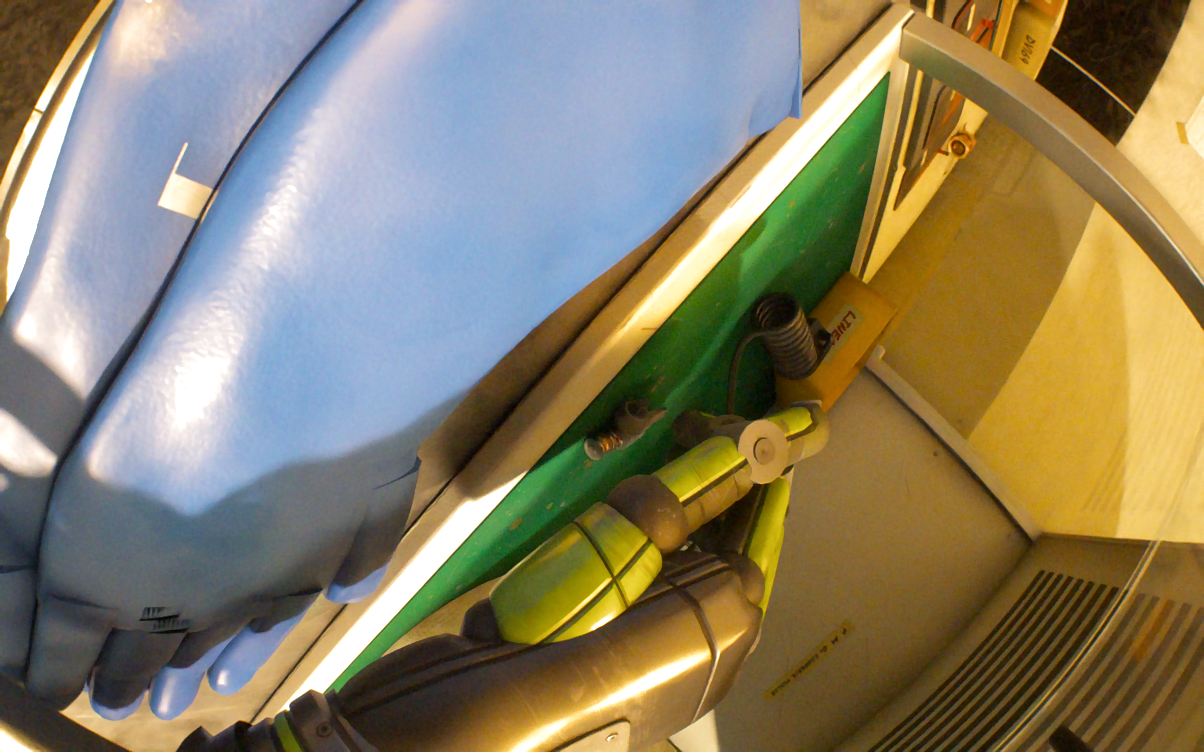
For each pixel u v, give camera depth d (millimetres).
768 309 226
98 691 90
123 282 55
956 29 169
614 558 107
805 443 128
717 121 101
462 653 98
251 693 187
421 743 84
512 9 54
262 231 60
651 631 100
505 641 101
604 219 107
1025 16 242
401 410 104
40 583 59
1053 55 337
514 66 63
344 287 73
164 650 96
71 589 65
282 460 89
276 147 53
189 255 57
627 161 97
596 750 98
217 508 83
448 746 84
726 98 96
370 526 128
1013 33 280
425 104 59
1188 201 244
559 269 110
